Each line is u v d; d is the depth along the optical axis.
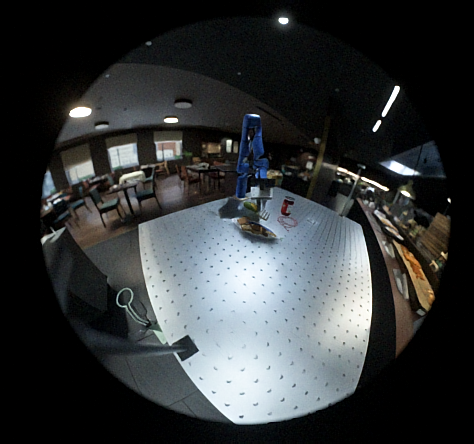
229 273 0.431
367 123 1.282
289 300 0.345
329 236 0.715
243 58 0.694
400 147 0.840
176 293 0.319
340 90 0.835
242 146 0.738
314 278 0.427
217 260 0.479
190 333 0.219
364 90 0.544
